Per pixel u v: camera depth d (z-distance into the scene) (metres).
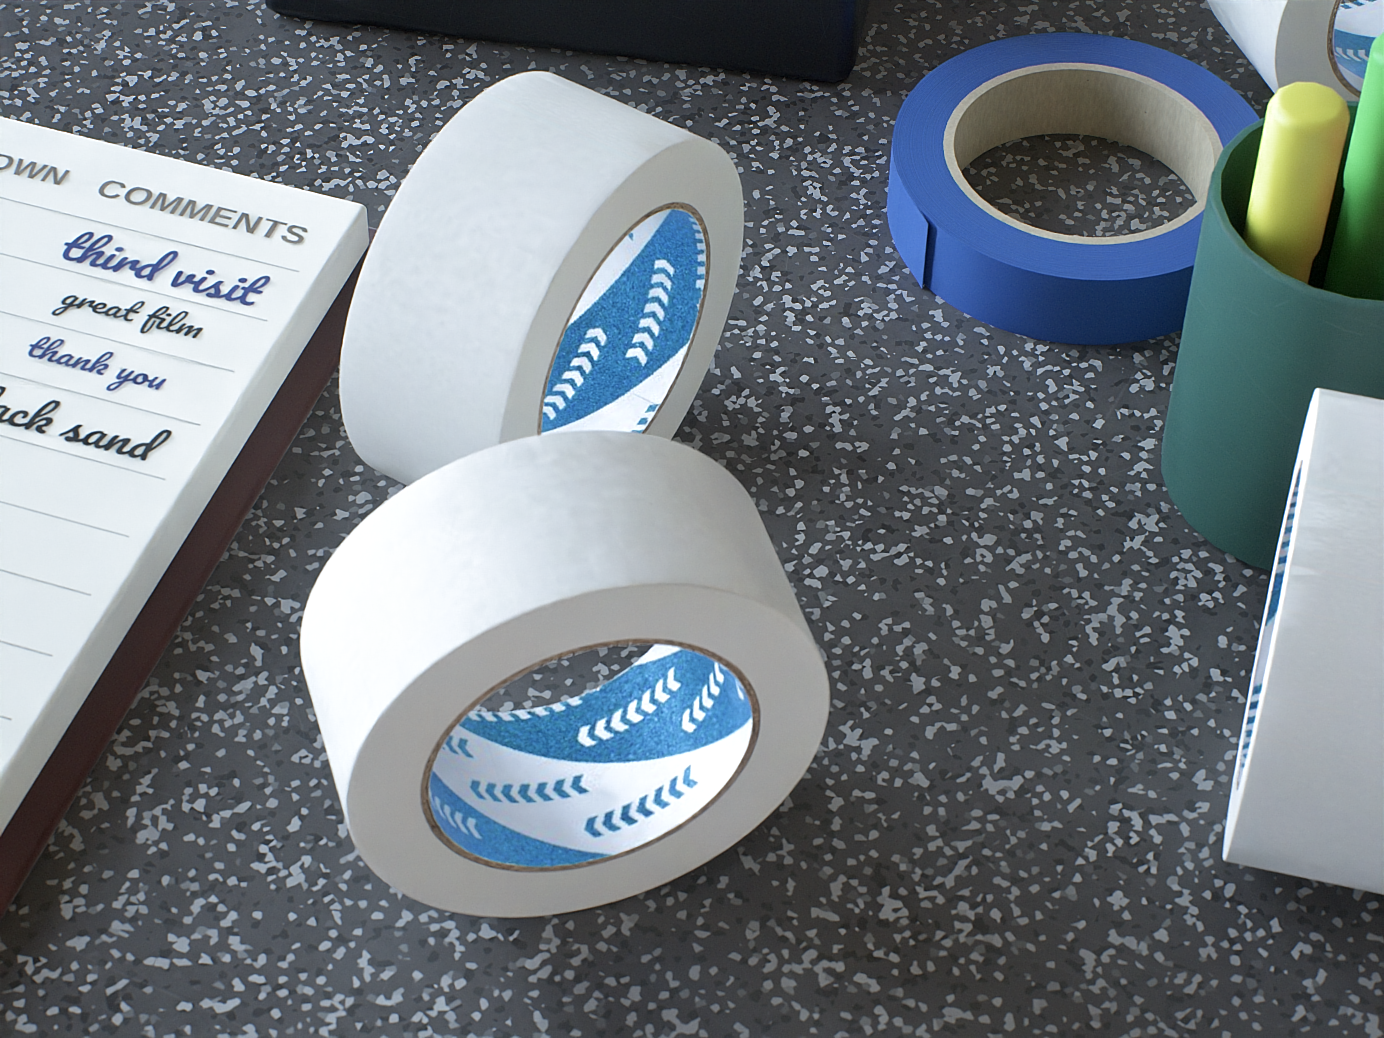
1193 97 0.907
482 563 0.660
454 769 0.723
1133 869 0.743
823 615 0.798
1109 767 0.765
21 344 0.835
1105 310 0.860
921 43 0.964
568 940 0.727
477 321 0.737
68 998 0.713
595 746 0.741
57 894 0.734
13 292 0.850
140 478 0.801
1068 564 0.812
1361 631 0.663
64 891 0.734
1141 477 0.834
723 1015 0.713
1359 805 0.674
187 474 0.803
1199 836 0.750
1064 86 0.921
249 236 0.867
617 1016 0.712
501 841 0.715
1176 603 0.803
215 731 0.769
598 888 0.728
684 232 0.801
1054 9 0.977
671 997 0.716
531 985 0.718
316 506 0.823
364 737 0.663
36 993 0.714
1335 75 0.898
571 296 0.744
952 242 0.865
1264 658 0.759
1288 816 0.682
